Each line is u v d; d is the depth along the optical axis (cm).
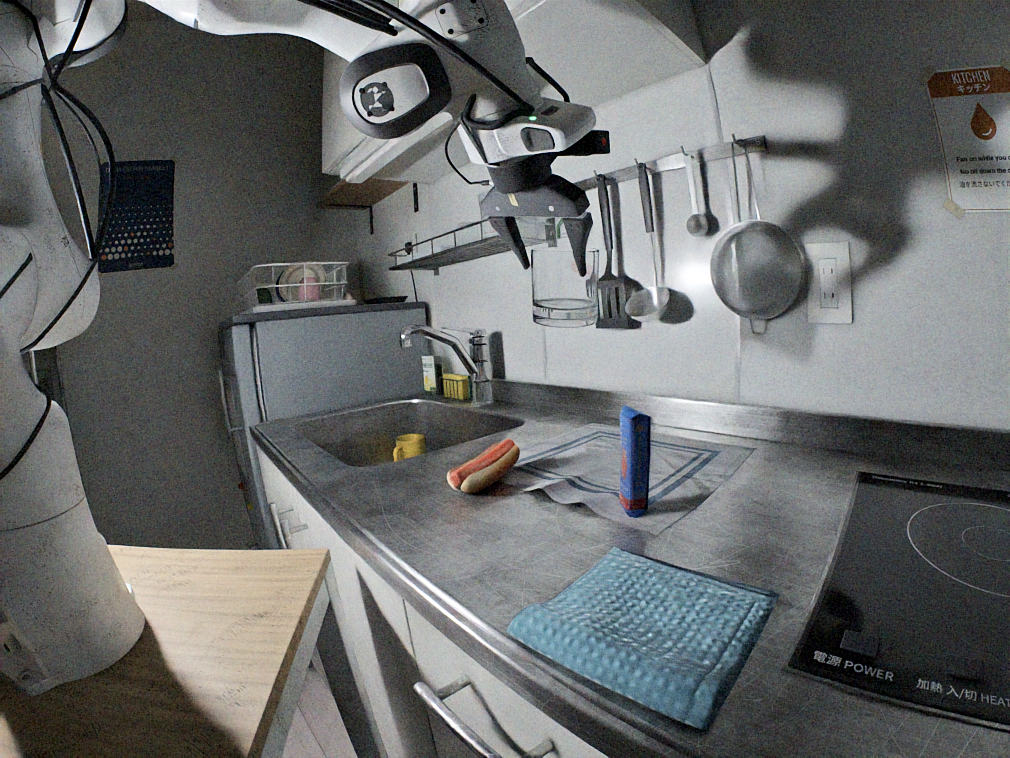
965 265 35.3
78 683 20.8
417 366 132.1
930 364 41.3
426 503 51.4
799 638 21.3
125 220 115.1
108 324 115.2
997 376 33.3
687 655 21.9
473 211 112.6
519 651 25.3
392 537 43.0
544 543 40.1
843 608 22.4
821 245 51.4
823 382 54.6
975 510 26.9
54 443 24.6
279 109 145.9
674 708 17.9
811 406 56.5
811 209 51.9
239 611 35.1
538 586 33.1
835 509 36.8
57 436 25.1
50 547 22.5
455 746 37.2
